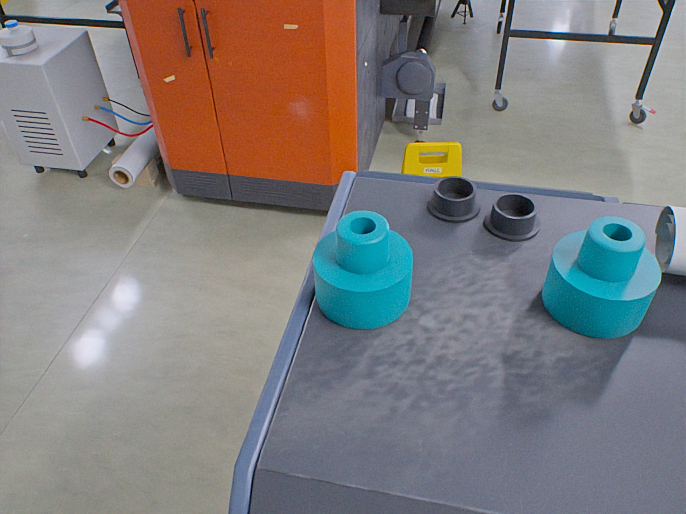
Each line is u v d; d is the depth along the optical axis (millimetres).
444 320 556
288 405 493
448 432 471
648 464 447
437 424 476
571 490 434
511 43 4349
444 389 500
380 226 522
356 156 2688
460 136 3444
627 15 4665
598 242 501
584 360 518
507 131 3469
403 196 697
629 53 4173
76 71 3016
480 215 667
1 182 3237
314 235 2839
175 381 2244
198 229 2896
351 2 2218
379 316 540
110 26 3571
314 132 2534
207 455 2018
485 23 4630
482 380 506
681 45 4243
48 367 2312
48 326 2465
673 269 557
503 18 4406
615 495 430
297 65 2342
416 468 449
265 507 451
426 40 3345
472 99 3758
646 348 525
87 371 2290
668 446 457
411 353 529
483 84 3900
